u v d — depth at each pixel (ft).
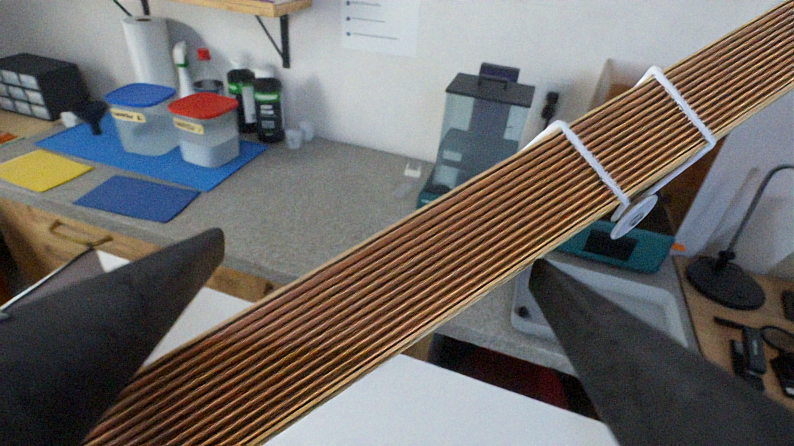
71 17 4.915
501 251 0.367
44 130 4.622
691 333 2.781
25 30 5.231
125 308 0.245
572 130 0.412
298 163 4.142
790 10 0.502
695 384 0.218
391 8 3.780
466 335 2.717
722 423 0.193
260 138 4.407
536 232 0.385
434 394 2.277
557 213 0.394
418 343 3.095
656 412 0.219
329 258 3.088
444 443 2.073
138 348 0.256
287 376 0.321
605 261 3.224
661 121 0.446
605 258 3.204
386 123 4.370
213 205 3.490
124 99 3.777
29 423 0.176
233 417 0.310
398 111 4.262
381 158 4.354
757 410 0.200
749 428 0.188
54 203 3.380
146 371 0.306
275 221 3.385
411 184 3.994
